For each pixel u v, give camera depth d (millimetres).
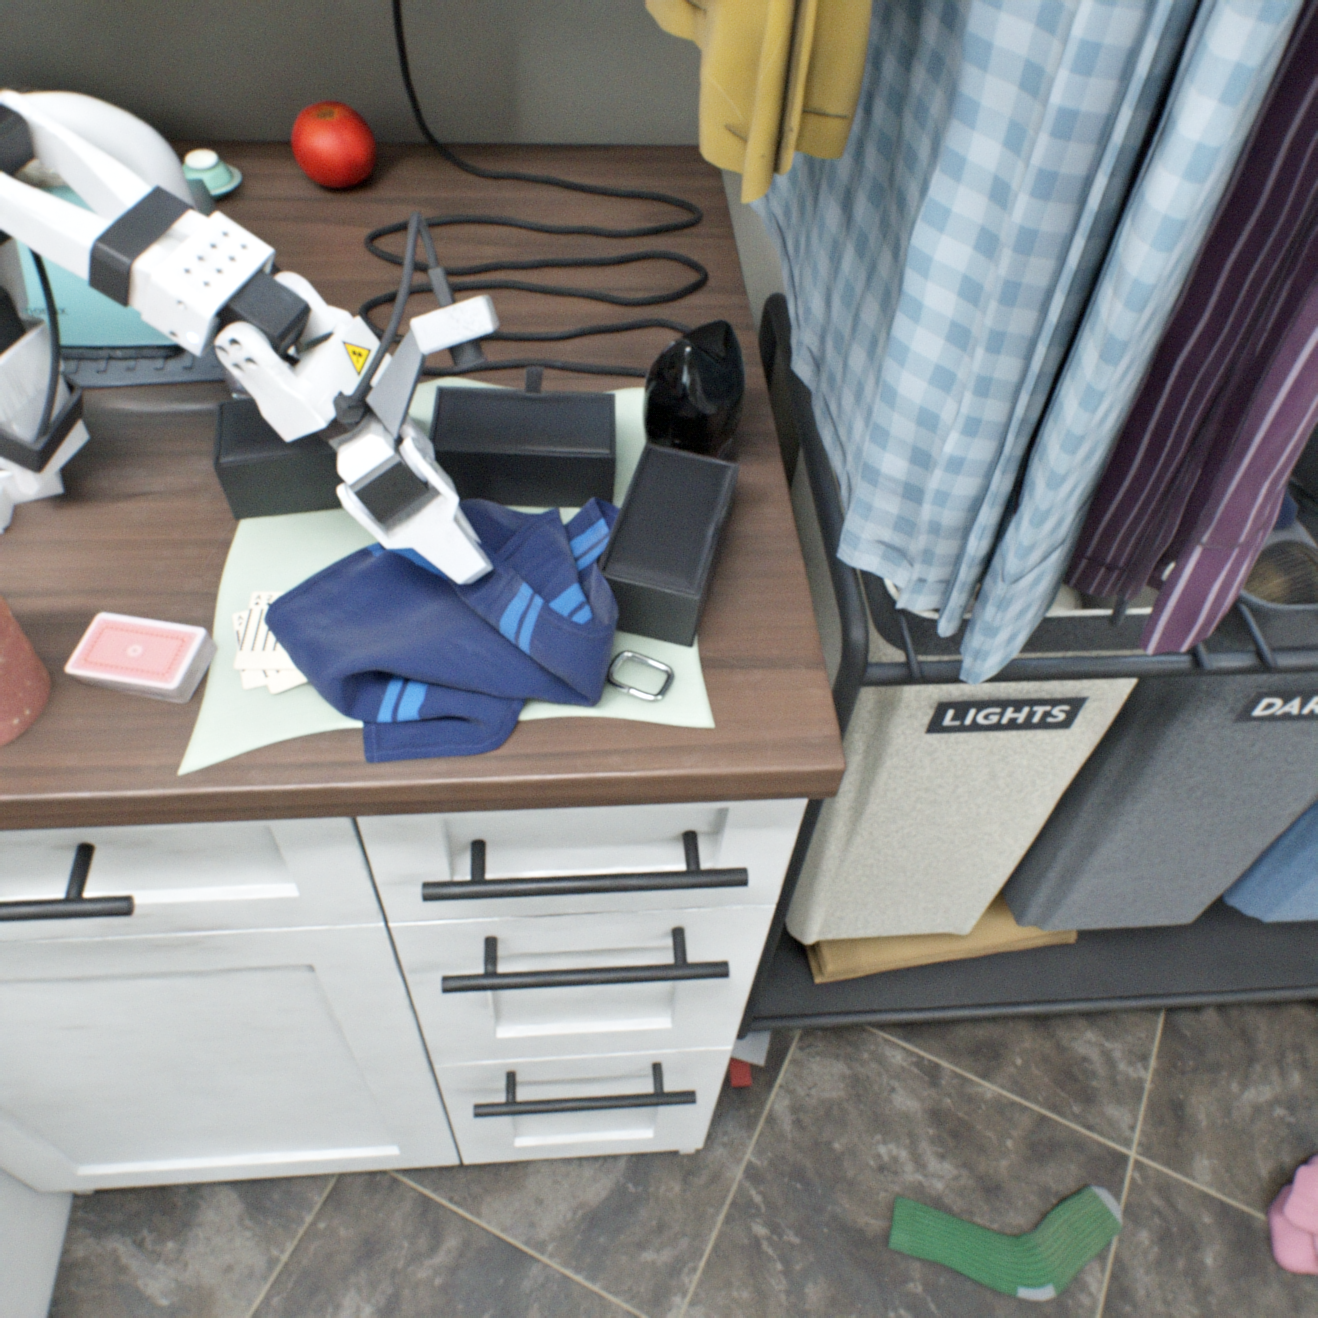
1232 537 442
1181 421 461
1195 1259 1293
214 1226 1263
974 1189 1327
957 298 448
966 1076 1407
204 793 561
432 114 930
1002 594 465
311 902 714
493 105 928
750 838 692
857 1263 1272
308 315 517
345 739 582
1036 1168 1344
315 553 658
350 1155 1167
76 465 693
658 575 602
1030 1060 1423
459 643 587
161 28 863
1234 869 1157
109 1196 1276
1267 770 997
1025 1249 1281
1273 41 279
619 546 614
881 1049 1422
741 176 994
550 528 640
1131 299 334
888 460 522
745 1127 1356
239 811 576
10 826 570
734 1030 956
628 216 893
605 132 953
